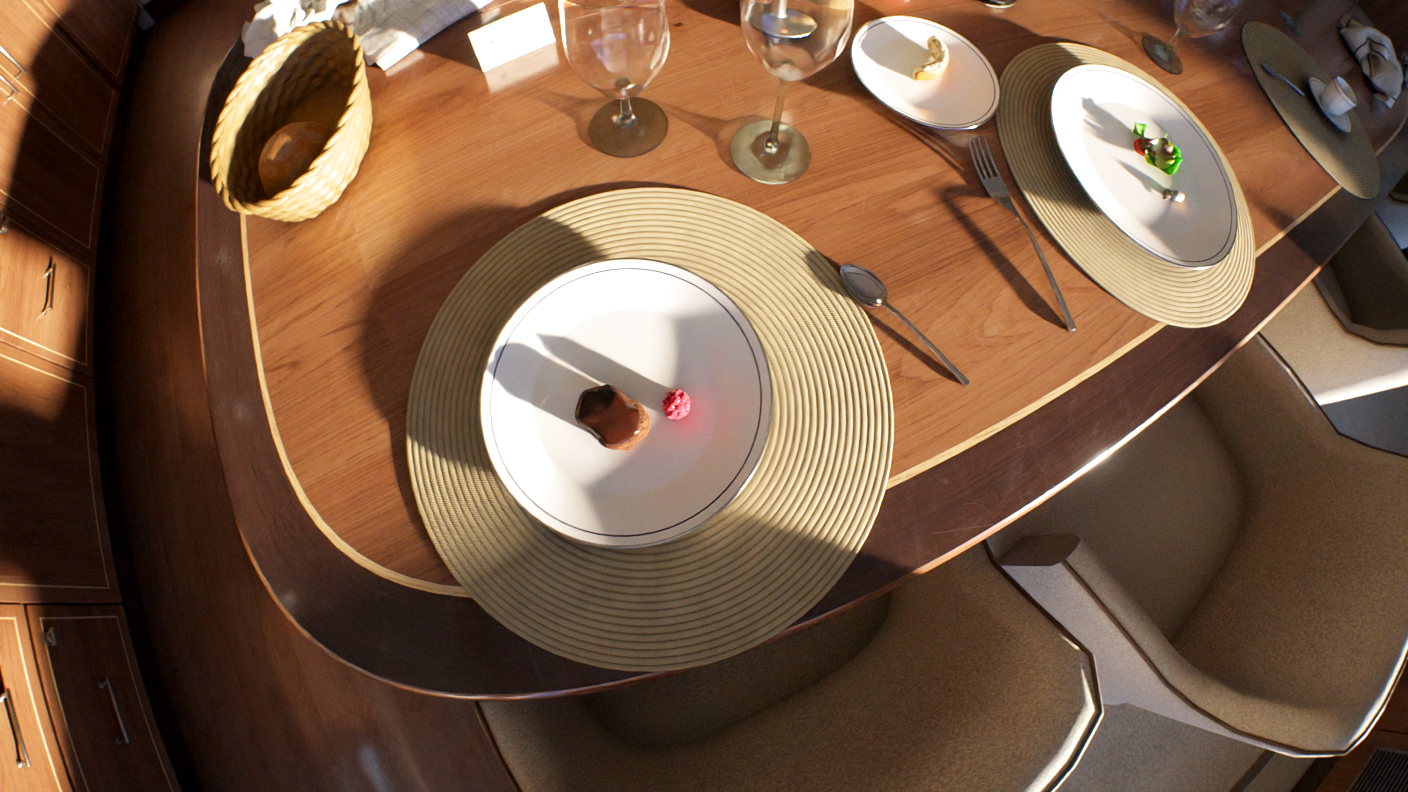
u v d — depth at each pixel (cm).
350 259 45.2
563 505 39.1
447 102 50.1
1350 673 35.0
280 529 38.7
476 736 99.5
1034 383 44.7
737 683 62.0
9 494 65.5
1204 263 46.8
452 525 39.5
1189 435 72.3
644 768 53.6
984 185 49.5
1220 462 71.5
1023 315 46.4
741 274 45.7
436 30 51.9
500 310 44.1
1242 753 99.8
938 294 46.4
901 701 47.7
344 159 43.9
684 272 43.6
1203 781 98.3
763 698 61.7
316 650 101.4
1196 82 58.2
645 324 43.5
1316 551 52.0
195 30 152.3
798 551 40.2
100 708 68.8
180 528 105.5
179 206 129.5
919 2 56.9
